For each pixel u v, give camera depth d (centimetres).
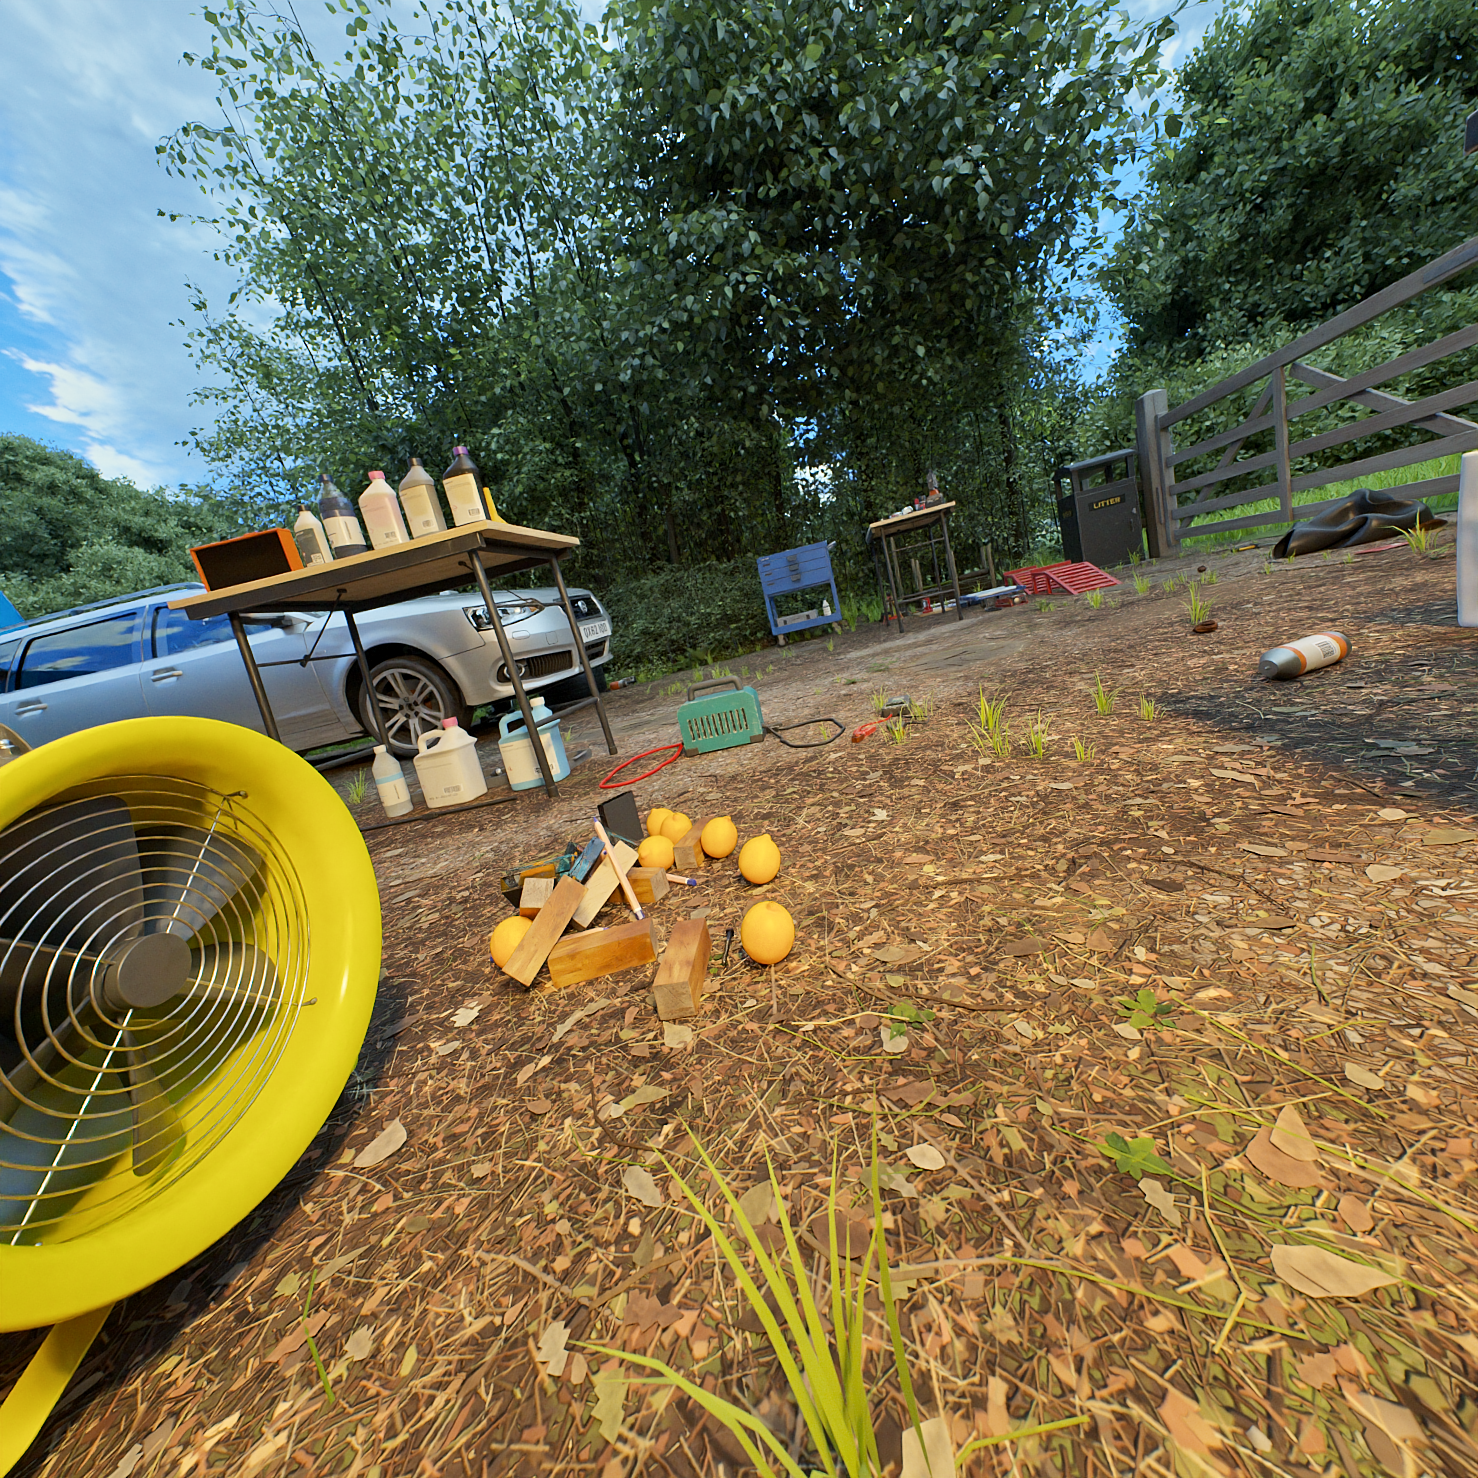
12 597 3166.3
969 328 720.0
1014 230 645.0
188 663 410.7
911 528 549.2
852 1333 30.4
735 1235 43.0
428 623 382.5
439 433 717.2
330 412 1009.2
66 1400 47.7
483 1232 48.4
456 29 730.7
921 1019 58.0
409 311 720.3
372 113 747.4
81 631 496.7
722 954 77.2
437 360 738.2
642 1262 42.9
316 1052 60.6
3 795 41.1
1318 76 1137.1
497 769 249.7
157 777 55.1
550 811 172.6
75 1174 56.1
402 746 398.9
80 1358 45.3
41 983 47.6
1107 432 1060.7
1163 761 105.0
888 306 676.3
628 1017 69.2
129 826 53.2
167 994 52.0
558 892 83.6
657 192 688.4
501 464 764.6
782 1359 28.8
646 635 711.1
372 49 703.7
